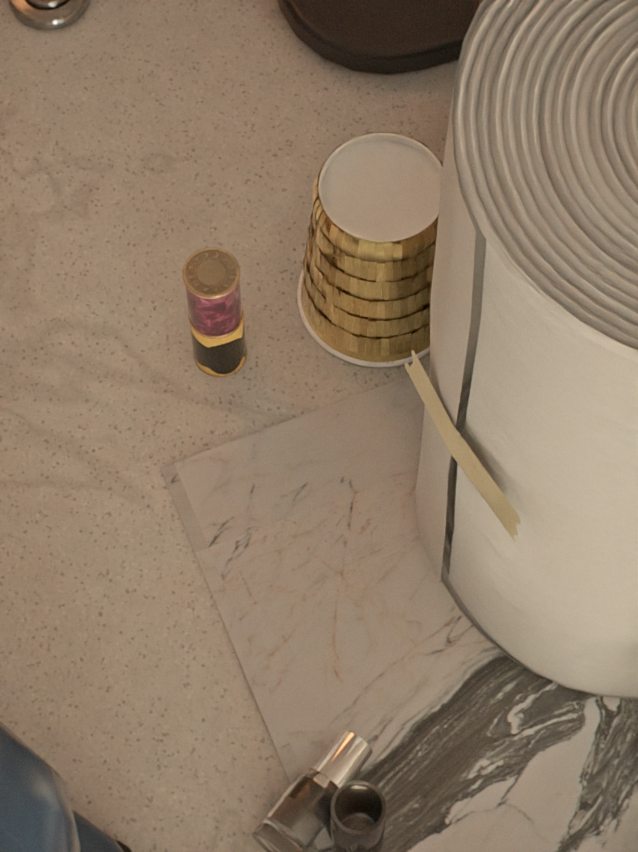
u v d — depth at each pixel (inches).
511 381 27.78
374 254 35.11
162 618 36.09
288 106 40.65
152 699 35.46
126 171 40.04
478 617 35.64
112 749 35.08
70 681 35.61
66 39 41.39
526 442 28.77
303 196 39.75
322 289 36.95
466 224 25.99
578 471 28.26
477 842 34.27
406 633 35.86
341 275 36.07
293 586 36.26
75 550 36.65
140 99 40.75
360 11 40.75
